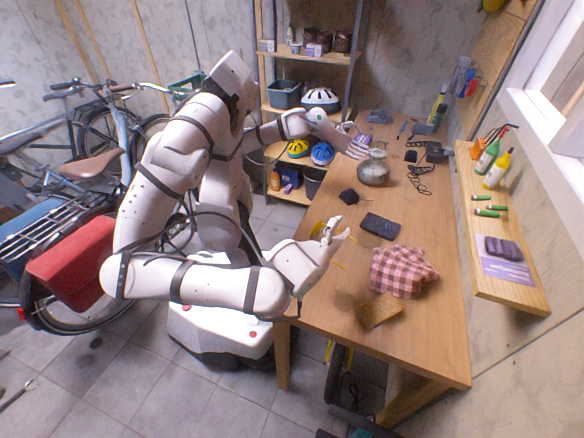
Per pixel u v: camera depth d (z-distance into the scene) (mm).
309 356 1453
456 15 1363
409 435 880
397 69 1608
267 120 2160
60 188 2136
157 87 1569
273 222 2235
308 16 1602
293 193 2306
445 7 1359
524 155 646
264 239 2090
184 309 1230
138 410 1266
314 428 1224
